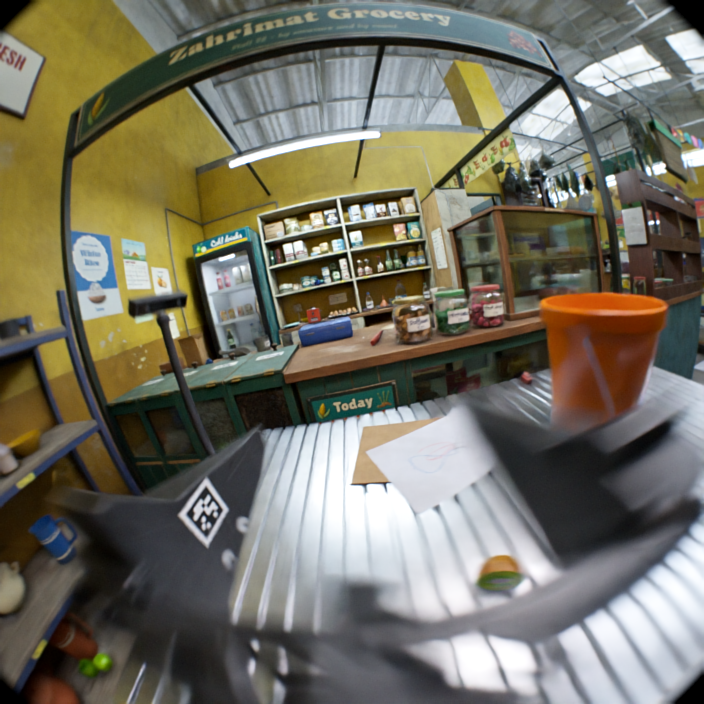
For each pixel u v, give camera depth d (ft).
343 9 1.448
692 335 3.064
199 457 2.922
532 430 0.191
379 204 8.604
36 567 0.899
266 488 1.593
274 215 8.026
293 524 1.253
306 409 2.823
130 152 3.944
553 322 1.162
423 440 1.802
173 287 6.319
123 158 3.745
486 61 8.451
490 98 7.188
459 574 0.807
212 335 7.474
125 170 3.920
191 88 2.360
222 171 7.870
